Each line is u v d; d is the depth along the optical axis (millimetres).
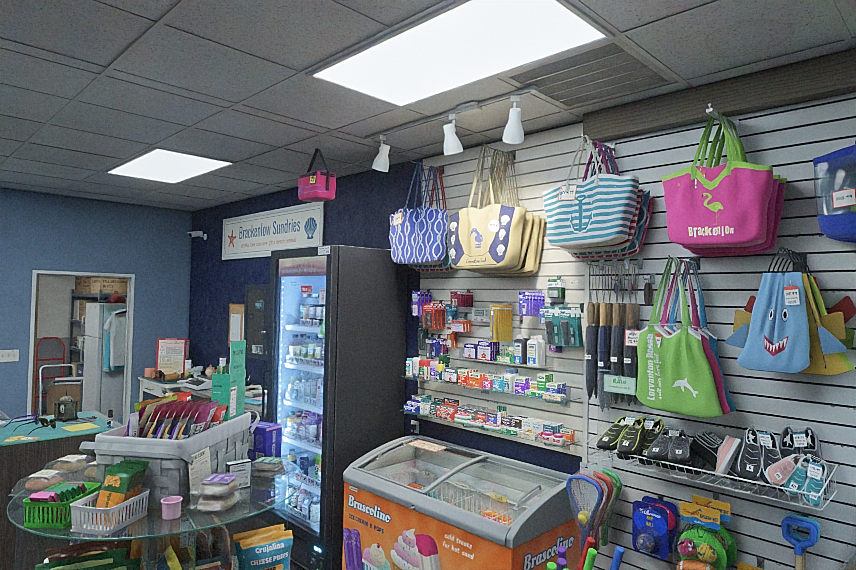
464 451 3490
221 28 2140
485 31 2097
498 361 3305
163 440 1498
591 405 2985
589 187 2696
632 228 2690
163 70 2542
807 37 2115
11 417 5526
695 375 2331
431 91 2712
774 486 2080
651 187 2796
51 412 6090
